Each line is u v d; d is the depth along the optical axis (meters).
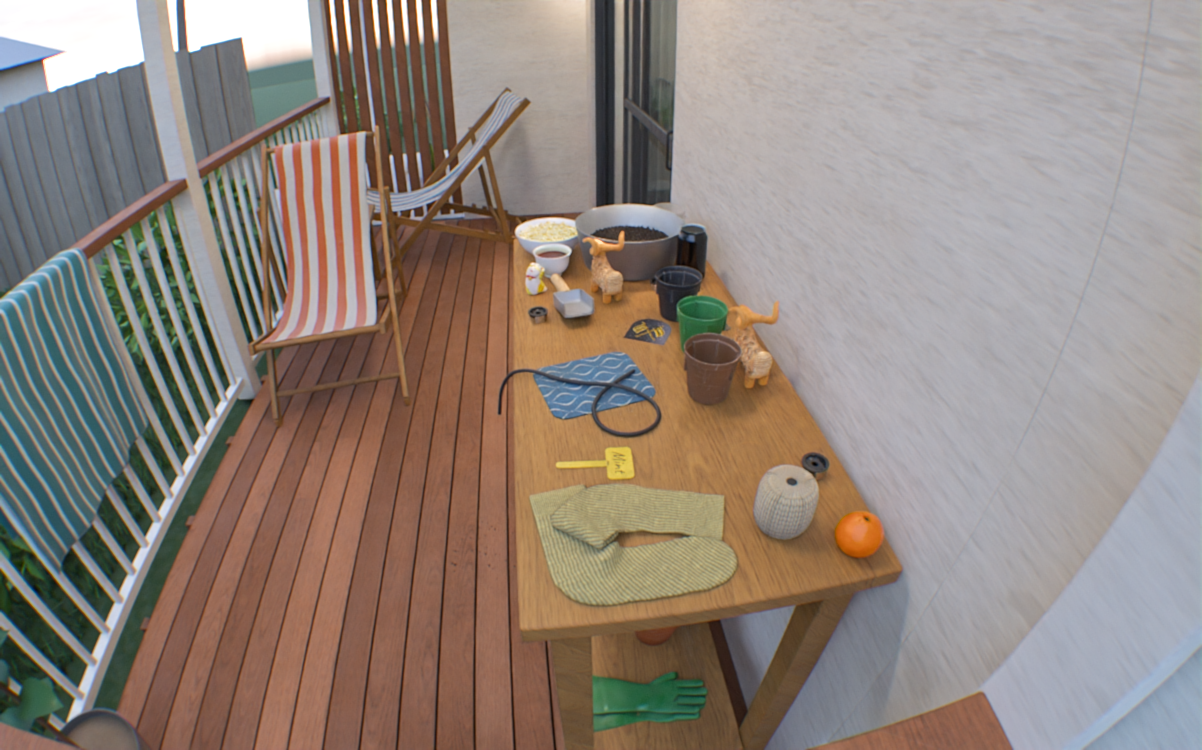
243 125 3.399
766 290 1.079
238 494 1.855
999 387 0.486
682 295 1.094
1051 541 0.409
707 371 0.871
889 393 0.688
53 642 1.256
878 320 0.705
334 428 2.184
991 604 0.483
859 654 0.750
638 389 0.948
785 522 0.657
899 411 0.666
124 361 1.509
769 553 0.664
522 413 0.902
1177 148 0.263
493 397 2.360
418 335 2.780
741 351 0.888
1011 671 0.331
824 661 0.863
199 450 1.898
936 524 0.588
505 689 1.318
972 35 0.454
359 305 2.268
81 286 1.251
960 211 0.524
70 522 1.111
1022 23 0.385
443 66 3.592
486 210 3.889
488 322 2.894
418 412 2.276
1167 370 0.293
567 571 0.644
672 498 0.741
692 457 0.813
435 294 3.147
